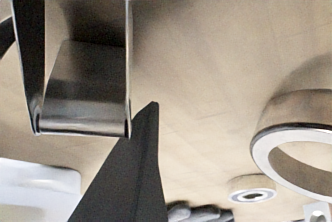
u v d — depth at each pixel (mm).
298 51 160
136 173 114
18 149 219
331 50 162
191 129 218
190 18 135
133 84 170
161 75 166
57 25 133
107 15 130
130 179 114
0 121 189
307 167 247
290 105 173
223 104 195
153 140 124
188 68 163
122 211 108
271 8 135
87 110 110
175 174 286
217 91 182
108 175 127
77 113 108
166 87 175
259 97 192
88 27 135
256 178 303
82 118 108
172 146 237
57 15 129
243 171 297
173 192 329
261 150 198
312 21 144
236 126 220
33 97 101
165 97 183
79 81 115
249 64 165
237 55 158
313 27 147
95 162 248
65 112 107
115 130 110
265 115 187
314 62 169
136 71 161
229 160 271
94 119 109
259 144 192
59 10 127
